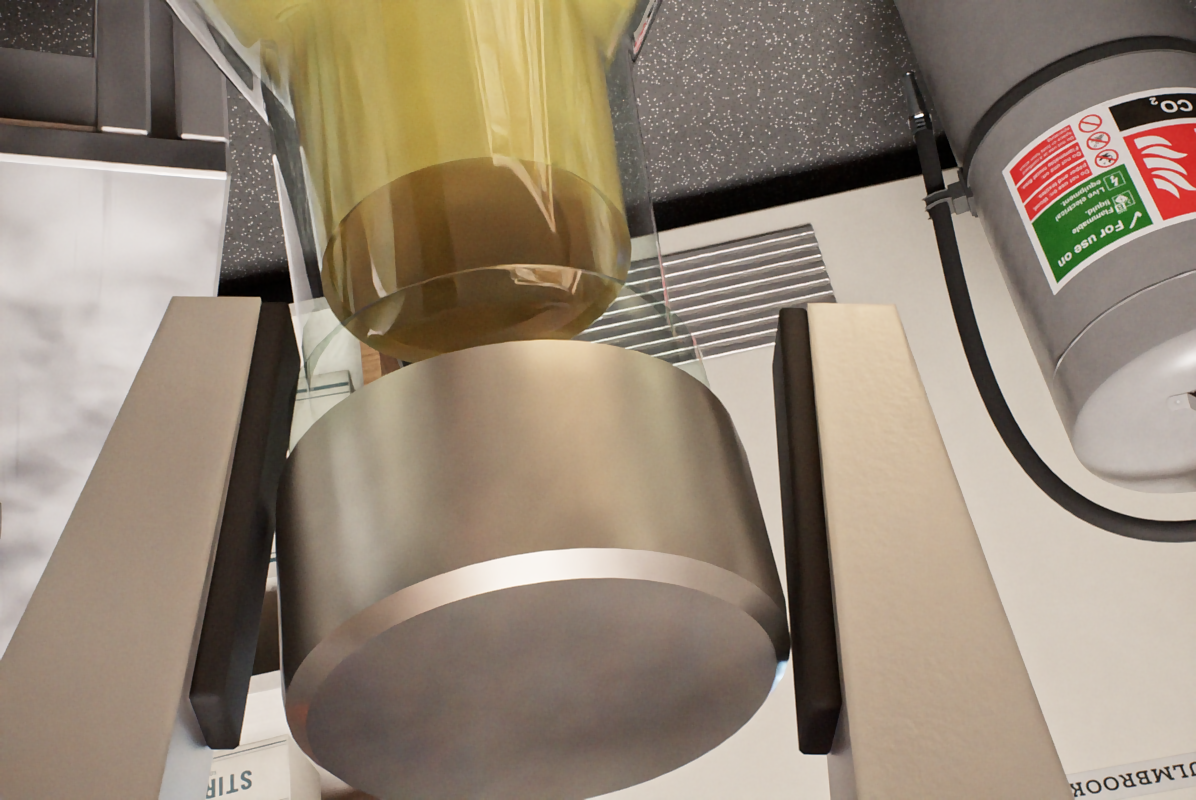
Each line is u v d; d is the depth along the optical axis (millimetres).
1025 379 1550
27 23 1514
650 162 1757
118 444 113
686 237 1712
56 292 578
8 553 691
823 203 1712
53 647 103
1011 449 1229
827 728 105
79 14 1513
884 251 1663
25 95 551
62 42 1534
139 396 116
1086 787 1319
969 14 1367
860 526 109
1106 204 1206
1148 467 1202
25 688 101
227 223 1736
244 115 1627
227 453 113
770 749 1373
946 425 1532
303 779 1540
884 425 114
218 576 108
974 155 1333
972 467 1502
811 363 119
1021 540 1453
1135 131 1228
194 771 105
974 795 97
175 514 109
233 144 1654
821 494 112
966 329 1294
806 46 1666
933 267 1642
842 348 119
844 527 109
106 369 613
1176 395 1143
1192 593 1403
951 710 100
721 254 1692
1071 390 1194
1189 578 1411
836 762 105
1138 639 1385
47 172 536
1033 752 98
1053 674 1377
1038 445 1506
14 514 672
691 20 1618
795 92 1711
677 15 1610
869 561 107
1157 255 1167
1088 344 1178
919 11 1435
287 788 1494
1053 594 1419
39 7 1502
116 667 102
